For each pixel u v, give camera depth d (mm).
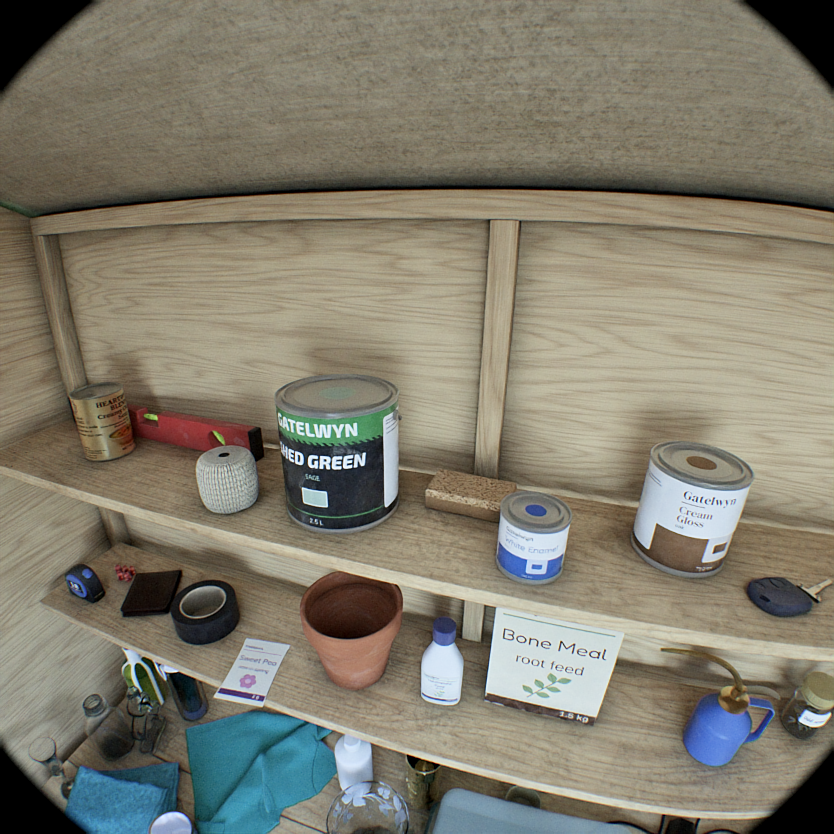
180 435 754
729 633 404
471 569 495
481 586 471
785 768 530
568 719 643
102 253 771
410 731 632
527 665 625
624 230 527
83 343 866
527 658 620
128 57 358
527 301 591
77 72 373
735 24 250
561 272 566
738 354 536
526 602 453
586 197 498
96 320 832
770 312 508
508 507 484
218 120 461
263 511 591
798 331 505
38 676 855
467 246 588
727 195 471
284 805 843
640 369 579
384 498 564
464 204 539
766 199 459
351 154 511
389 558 510
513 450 673
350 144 490
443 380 666
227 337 753
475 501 573
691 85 324
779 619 414
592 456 641
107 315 819
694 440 590
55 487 641
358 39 333
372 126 452
